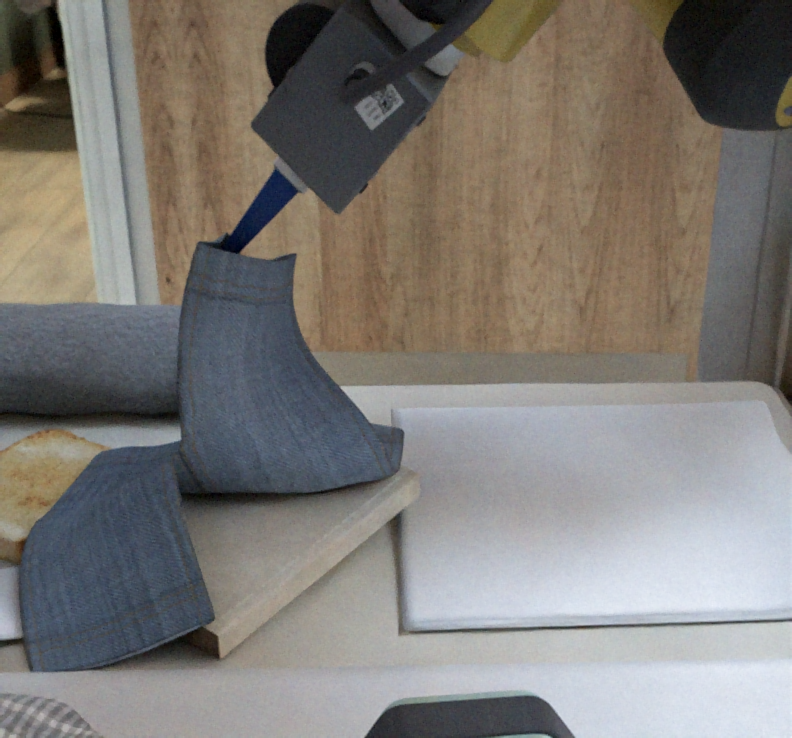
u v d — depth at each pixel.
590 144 1.977
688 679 0.606
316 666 0.622
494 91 1.943
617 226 2.038
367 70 0.553
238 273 0.645
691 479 0.768
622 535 0.721
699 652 0.628
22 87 5.612
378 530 0.739
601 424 0.815
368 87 0.519
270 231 2.060
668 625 0.649
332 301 2.114
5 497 0.741
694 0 0.567
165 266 2.093
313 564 0.665
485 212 2.034
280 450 0.673
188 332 0.646
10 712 0.562
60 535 0.671
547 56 1.916
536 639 0.639
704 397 0.902
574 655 0.627
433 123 1.969
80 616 0.635
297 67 0.567
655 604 0.659
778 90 0.569
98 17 1.938
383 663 0.623
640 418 0.817
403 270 2.084
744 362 2.360
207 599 0.620
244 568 0.653
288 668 0.616
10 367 0.840
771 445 0.796
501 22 0.560
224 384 0.662
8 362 0.839
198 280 0.639
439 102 1.954
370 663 0.624
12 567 0.693
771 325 2.325
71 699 0.595
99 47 1.959
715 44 0.563
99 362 0.837
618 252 2.059
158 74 1.946
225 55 1.930
